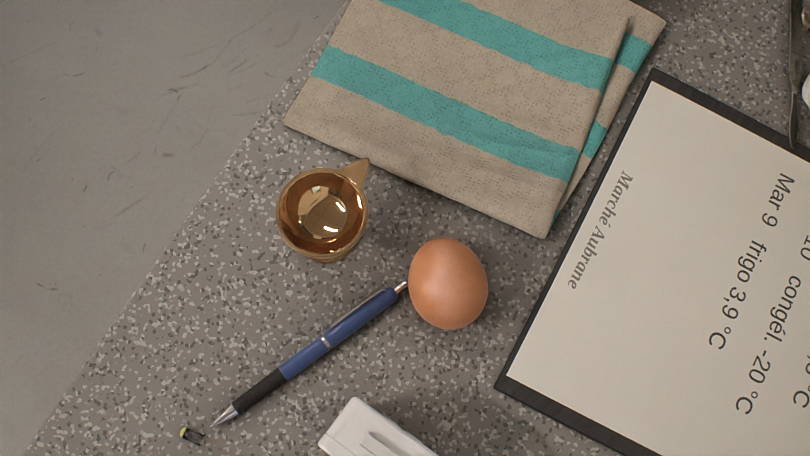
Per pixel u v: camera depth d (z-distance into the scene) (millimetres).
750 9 646
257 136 615
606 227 603
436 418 576
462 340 587
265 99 1602
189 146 1580
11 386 1478
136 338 583
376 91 620
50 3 1638
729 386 580
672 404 577
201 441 568
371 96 619
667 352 585
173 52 1620
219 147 1580
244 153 612
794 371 583
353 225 565
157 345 582
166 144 1580
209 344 583
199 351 582
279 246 599
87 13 1635
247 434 571
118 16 1634
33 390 1477
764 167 615
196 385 577
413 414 576
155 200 1556
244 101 1601
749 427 574
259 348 583
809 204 610
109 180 1563
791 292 595
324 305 590
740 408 577
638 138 617
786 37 642
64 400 572
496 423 576
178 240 598
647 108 623
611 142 620
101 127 1585
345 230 567
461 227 604
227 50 1622
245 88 1606
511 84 623
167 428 570
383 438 513
